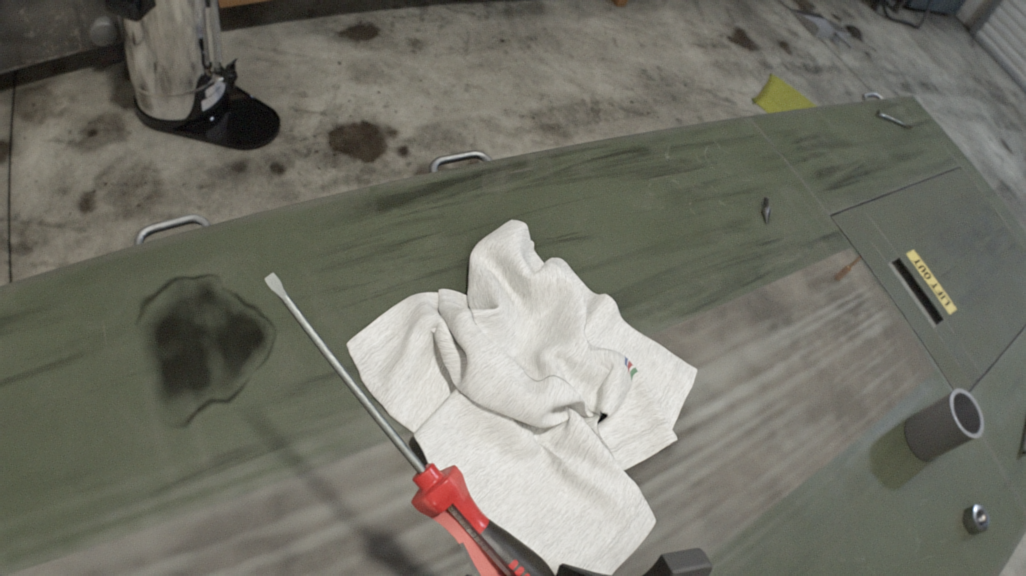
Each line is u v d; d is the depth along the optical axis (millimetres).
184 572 368
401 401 480
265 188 1223
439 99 1511
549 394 469
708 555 483
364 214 575
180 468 406
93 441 394
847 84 2287
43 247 1003
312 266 529
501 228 589
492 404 468
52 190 1071
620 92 1742
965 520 568
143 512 381
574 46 1813
